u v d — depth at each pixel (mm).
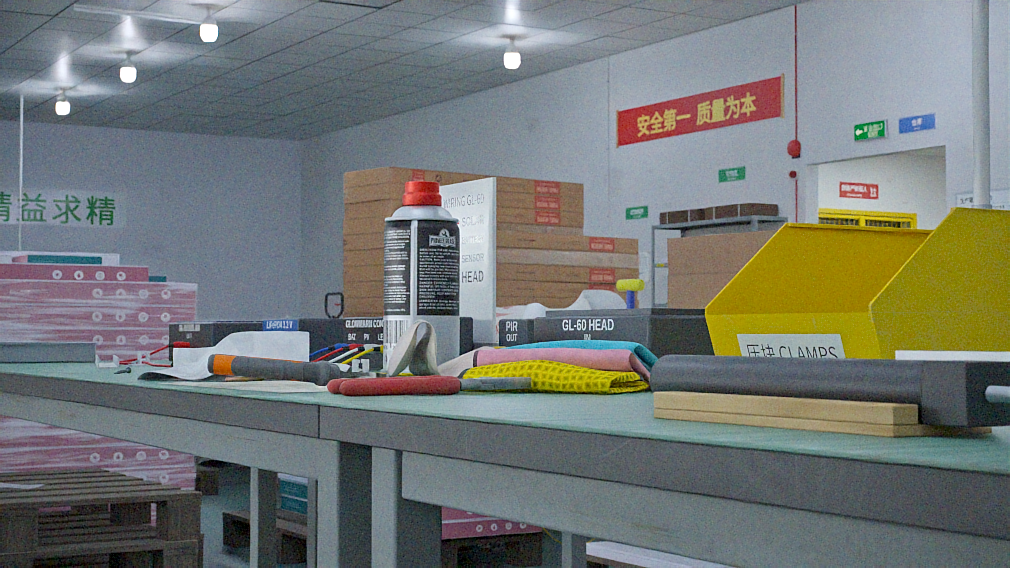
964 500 606
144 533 4382
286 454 1295
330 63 16294
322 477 1217
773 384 863
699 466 753
